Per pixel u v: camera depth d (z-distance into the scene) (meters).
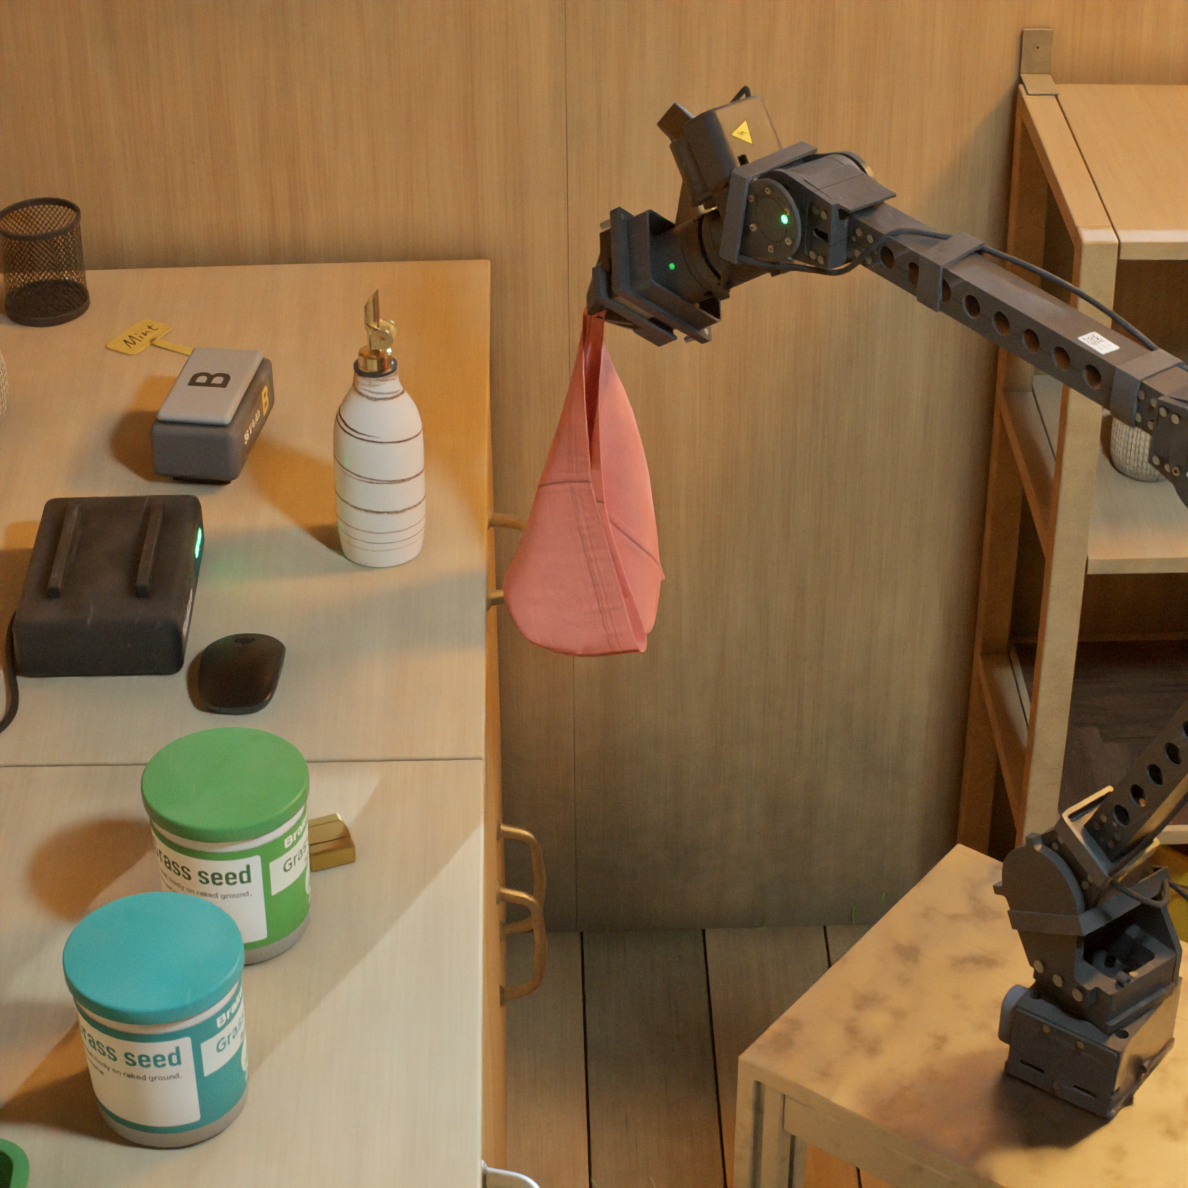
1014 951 2.025
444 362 2.470
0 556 2.210
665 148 2.604
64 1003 1.760
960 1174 1.843
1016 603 2.906
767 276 2.683
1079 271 2.285
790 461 2.802
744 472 2.809
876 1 2.521
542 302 2.695
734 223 1.853
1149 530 2.482
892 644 2.932
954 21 2.533
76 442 2.361
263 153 2.598
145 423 2.387
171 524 2.150
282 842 1.745
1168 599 2.907
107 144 2.588
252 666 2.034
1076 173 2.380
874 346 2.729
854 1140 1.901
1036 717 2.544
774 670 2.948
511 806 3.046
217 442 2.255
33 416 2.401
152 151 2.594
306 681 2.060
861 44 2.546
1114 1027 1.848
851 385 2.753
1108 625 2.924
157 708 2.033
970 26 2.536
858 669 2.950
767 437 2.786
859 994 1.989
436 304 2.564
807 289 2.692
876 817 3.065
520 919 3.138
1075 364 1.671
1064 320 1.688
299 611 2.138
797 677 2.954
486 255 2.665
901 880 3.117
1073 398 2.351
